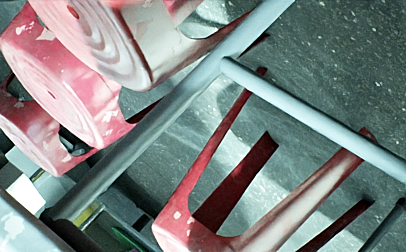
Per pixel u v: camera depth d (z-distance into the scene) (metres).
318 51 1.568
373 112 1.591
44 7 1.089
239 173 2.012
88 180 0.744
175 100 0.780
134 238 3.567
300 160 2.059
